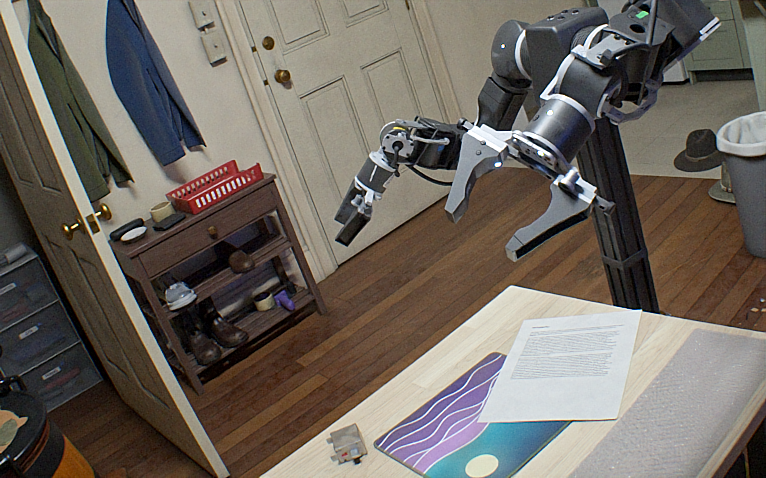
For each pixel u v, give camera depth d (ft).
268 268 11.037
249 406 8.668
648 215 10.329
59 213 7.177
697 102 13.893
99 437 8.721
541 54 4.070
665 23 2.668
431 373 4.142
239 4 10.785
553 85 2.516
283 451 7.622
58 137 6.346
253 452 7.729
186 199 10.055
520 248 2.310
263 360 9.681
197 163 10.344
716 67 14.285
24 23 8.724
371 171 4.327
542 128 2.378
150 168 9.879
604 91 2.427
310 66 11.585
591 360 3.796
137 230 9.203
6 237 10.698
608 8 15.511
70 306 11.357
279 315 10.108
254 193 9.809
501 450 3.328
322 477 3.497
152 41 9.518
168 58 10.064
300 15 11.488
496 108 4.601
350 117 12.119
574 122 2.386
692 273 8.563
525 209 11.856
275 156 11.093
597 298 8.762
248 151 10.877
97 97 9.391
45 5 8.905
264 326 9.911
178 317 9.571
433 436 3.577
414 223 12.688
